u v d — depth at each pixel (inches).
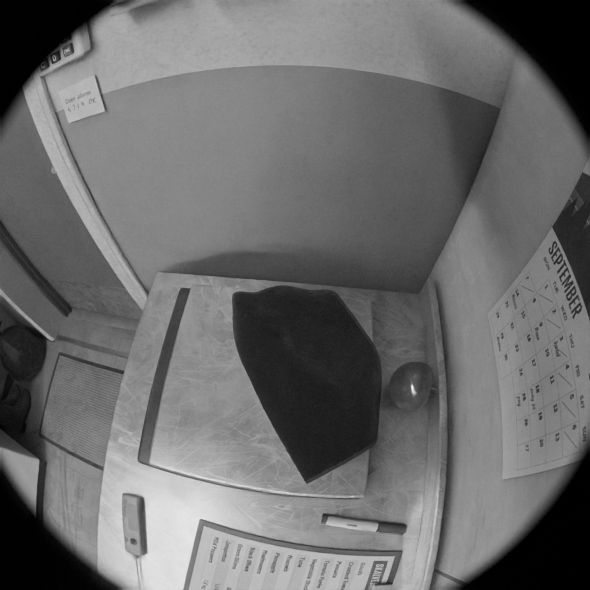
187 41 10.46
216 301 18.51
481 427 11.94
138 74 11.82
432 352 18.43
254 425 14.57
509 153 10.59
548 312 8.22
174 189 19.23
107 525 12.87
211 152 16.61
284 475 13.15
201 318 17.89
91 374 52.94
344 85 12.35
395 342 20.34
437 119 12.83
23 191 29.48
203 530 13.52
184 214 21.23
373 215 19.50
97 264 43.83
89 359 54.95
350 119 13.99
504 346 11.23
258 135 15.47
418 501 14.35
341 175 17.21
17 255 41.56
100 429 46.84
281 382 15.48
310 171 17.26
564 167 6.71
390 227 20.16
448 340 18.01
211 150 16.49
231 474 13.14
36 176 27.45
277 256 24.27
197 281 23.28
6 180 27.14
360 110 13.43
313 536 13.61
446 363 17.82
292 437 13.93
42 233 37.70
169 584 10.97
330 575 11.83
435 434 15.51
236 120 14.70
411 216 19.00
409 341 20.34
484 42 8.06
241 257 24.85
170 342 17.90
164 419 14.58
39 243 40.10
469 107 11.61
